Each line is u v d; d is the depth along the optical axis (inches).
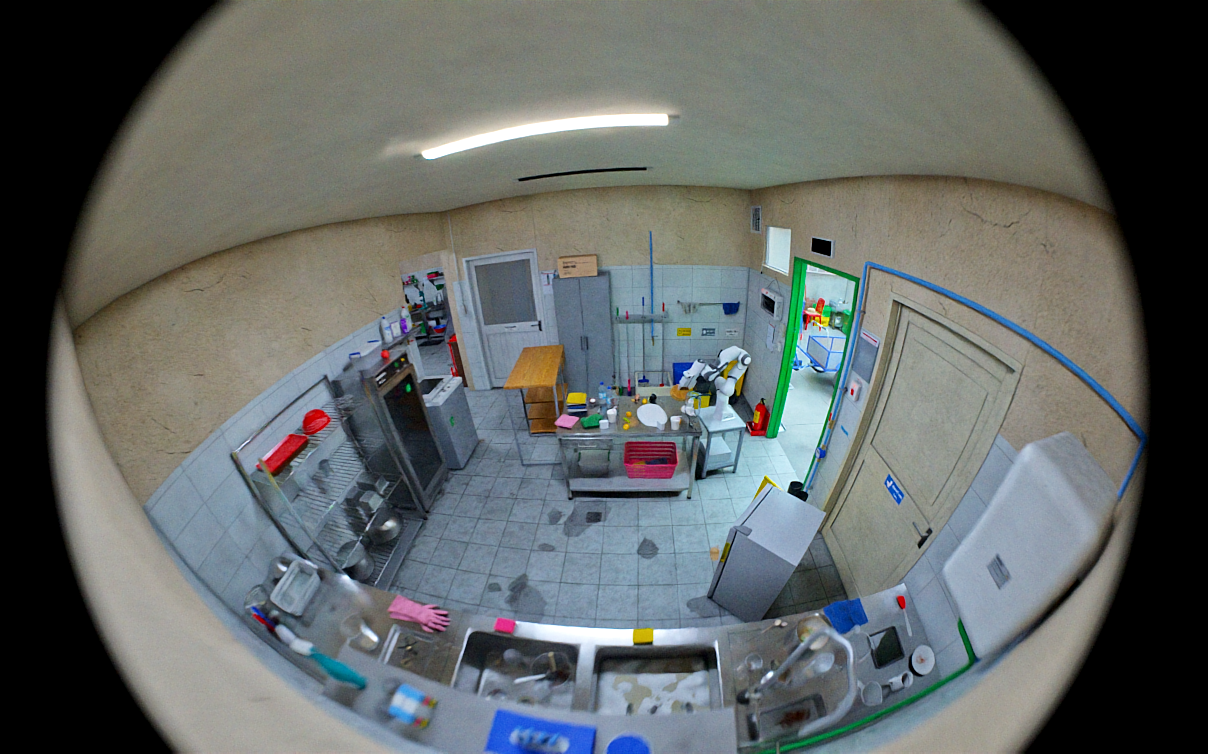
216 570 36.73
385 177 53.16
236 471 50.90
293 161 24.53
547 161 74.75
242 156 14.96
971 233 28.65
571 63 22.73
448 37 13.85
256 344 59.08
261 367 61.46
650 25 15.50
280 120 13.94
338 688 20.72
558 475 137.11
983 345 31.24
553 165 81.34
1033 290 17.29
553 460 145.77
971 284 32.10
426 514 118.40
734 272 161.00
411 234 131.02
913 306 50.38
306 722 5.72
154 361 25.47
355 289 100.11
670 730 20.73
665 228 153.74
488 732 20.57
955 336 40.80
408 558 99.21
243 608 41.14
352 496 88.54
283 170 25.29
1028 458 10.56
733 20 12.95
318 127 19.82
